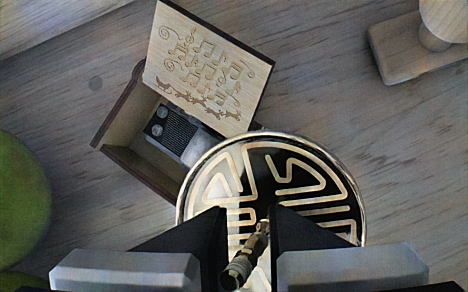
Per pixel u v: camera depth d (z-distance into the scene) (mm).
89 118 254
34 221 198
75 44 270
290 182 139
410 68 218
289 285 69
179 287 69
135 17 270
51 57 270
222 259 109
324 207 135
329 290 68
